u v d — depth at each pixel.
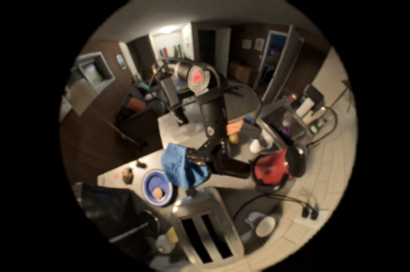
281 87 1.580
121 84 1.178
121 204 0.152
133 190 0.269
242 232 0.171
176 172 0.346
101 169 0.408
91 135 0.386
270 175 0.222
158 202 0.248
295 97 0.635
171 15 0.660
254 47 1.582
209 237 0.091
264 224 0.127
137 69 2.151
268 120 0.570
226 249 0.074
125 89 1.355
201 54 3.662
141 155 1.262
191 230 0.121
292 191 0.224
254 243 0.092
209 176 0.345
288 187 0.257
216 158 0.130
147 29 0.926
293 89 1.280
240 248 0.061
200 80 0.128
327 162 0.125
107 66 0.603
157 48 2.386
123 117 1.036
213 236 0.107
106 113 0.716
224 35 1.684
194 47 2.121
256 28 1.052
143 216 0.189
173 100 0.410
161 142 1.433
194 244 0.082
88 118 0.357
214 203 0.147
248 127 0.132
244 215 0.224
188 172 0.341
